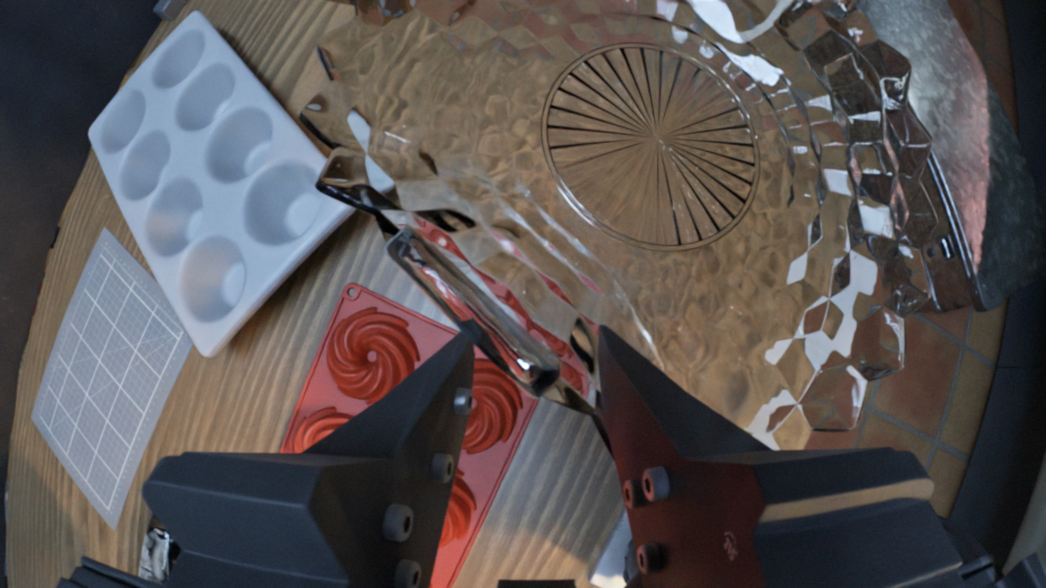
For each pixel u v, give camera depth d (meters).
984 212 0.733
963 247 0.744
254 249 0.375
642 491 0.088
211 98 0.434
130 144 0.401
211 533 0.054
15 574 0.430
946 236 0.797
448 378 0.100
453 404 0.105
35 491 0.436
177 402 0.427
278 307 0.426
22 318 0.440
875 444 1.039
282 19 0.459
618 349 0.109
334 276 0.425
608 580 0.373
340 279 0.424
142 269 0.442
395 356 0.393
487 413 0.379
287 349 0.422
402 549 0.078
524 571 0.389
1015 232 0.721
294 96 0.447
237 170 0.426
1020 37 1.011
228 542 0.054
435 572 0.393
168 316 0.434
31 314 0.454
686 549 0.069
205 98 0.429
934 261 0.858
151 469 0.423
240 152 0.428
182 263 0.382
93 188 0.463
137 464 0.423
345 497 0.058
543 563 0.389
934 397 1.032
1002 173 0.734
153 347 0.432
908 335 1.056
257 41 0.459
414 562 0.077
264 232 0.393
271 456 0.061
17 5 0.272
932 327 1.052
